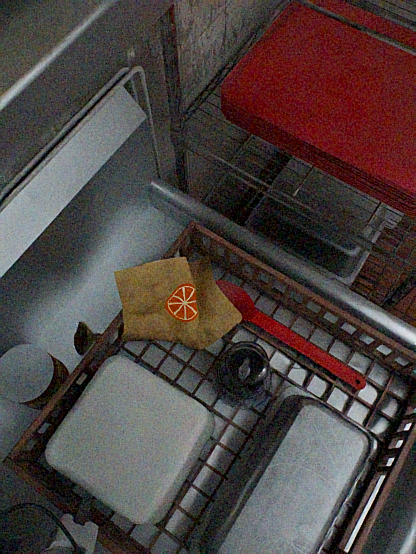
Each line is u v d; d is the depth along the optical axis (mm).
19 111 203
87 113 743
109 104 752
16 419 835
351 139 832
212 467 792
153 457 667
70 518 568
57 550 489
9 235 685
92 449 671
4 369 768
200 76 1003
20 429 828
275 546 660
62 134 692
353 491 789
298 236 1213
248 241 890
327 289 854
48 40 206
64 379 827
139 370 715
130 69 736
